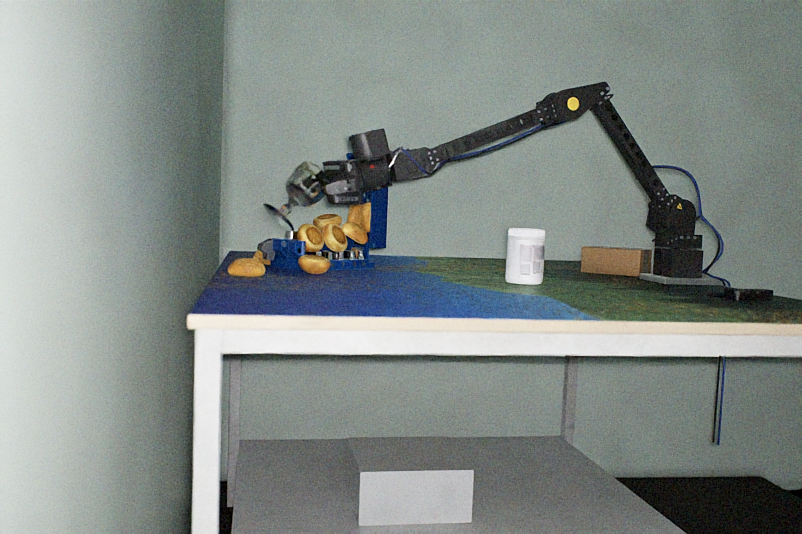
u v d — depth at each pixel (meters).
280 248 1.835
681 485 2.912
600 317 1.182
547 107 1.736
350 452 2.048
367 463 1.915
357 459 1.942
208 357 1.060
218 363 1.063
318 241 1.854
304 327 1.069
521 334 1.135
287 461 2.310
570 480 2.243
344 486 2.122
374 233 1.955
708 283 1.853
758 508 2.708
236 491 2.054
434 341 1.113
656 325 1.160
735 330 1.183
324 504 1.989
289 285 1.469
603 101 1.781
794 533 2.502
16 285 0.695
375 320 1.085
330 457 2.363
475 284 1.639
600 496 2.124
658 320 1.174
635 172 1.851
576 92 1.726
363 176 1.590
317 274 1.728
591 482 2.233
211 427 1.069
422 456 1.986
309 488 2.097
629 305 1.360
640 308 1.321
